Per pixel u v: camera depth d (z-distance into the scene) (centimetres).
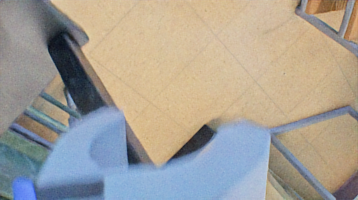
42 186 17.1
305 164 223.4
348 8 137.1
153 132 160.7
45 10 42.1
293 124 195.9
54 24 43.4
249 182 18.5
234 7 145.5
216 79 160.3
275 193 141.2
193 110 163.8
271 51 165.3
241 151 20.0
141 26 133.2
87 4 121.2
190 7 137.5
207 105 165.8
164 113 157.9
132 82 143.6
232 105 172.2
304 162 221.9
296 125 195.5
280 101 184.8
